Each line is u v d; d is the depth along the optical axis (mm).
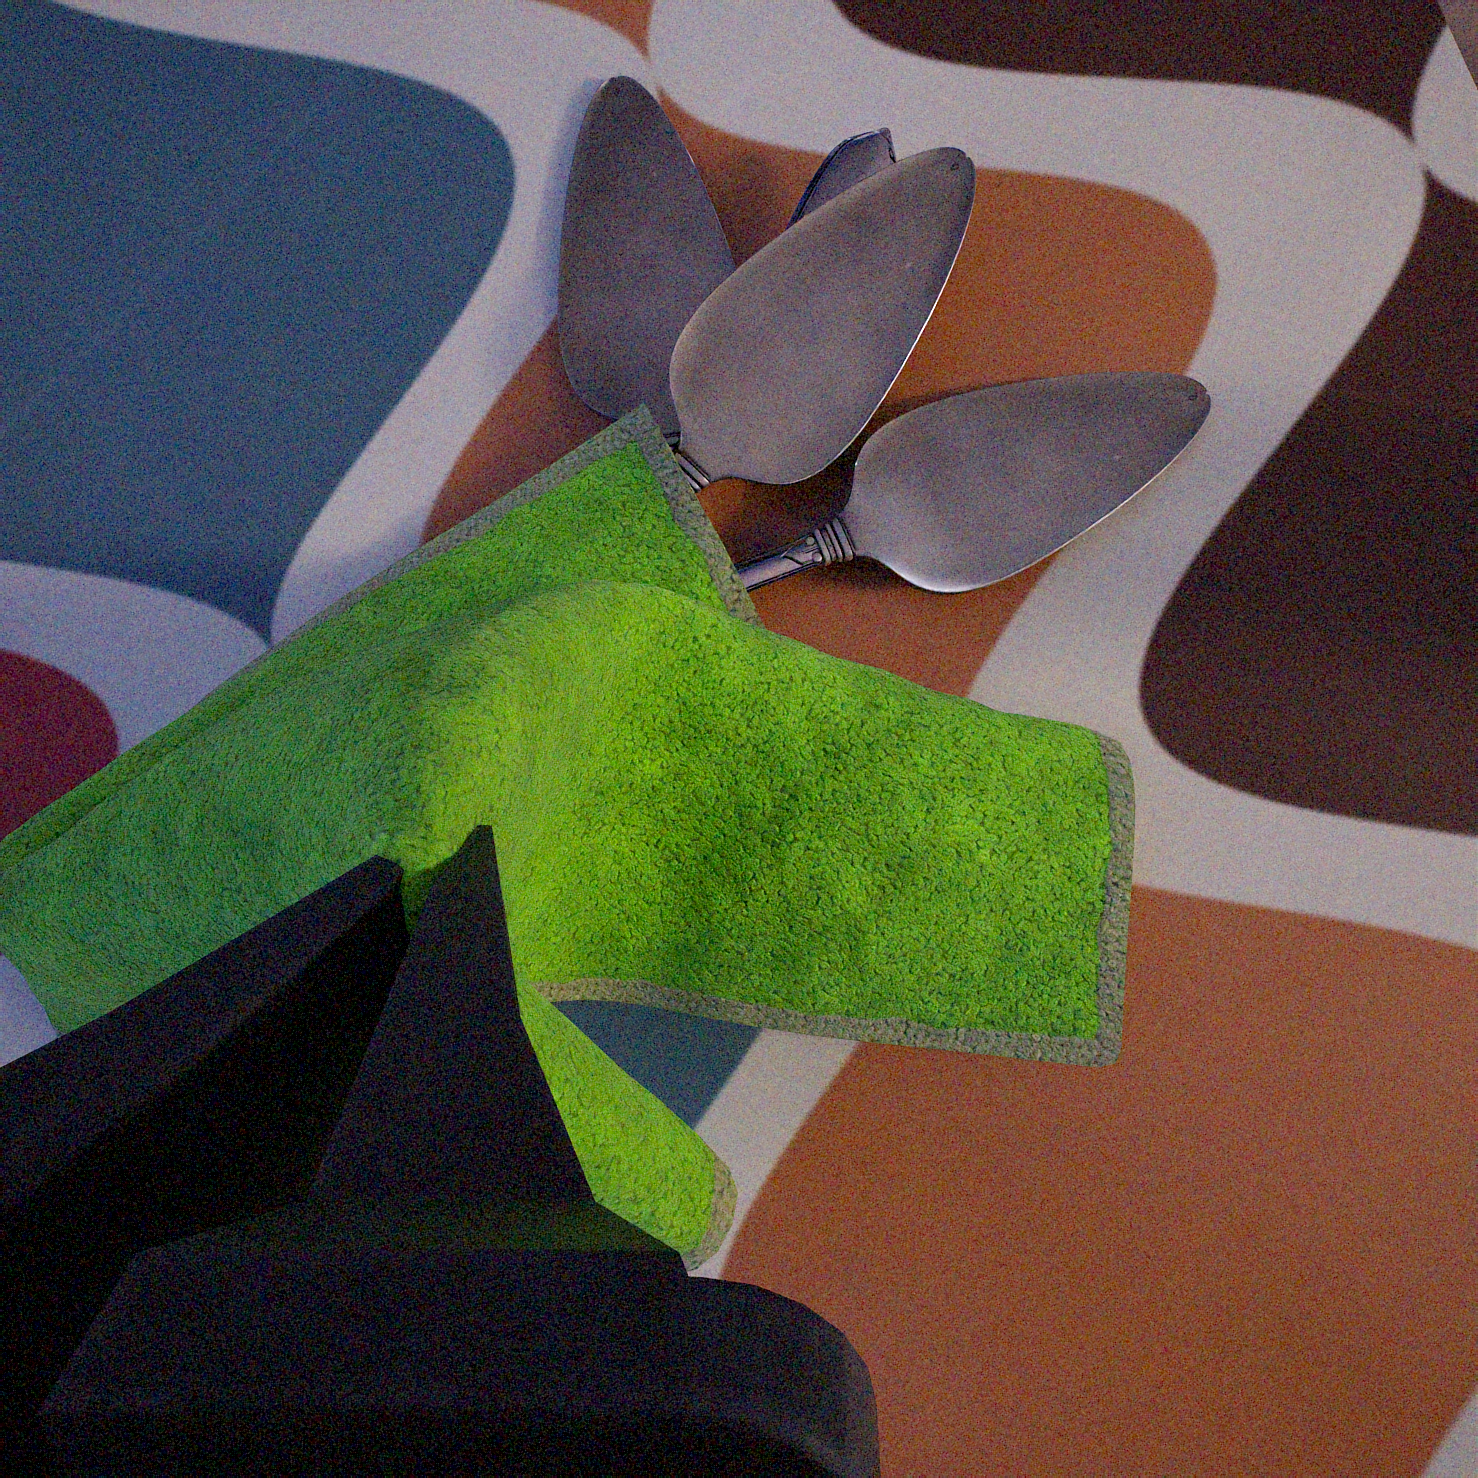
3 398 220
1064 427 202
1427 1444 188
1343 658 198
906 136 212
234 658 213
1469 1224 190
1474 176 204
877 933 190
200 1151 87
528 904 185
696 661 182
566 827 185
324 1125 102
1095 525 203
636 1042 201
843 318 197
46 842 189
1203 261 206
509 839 138
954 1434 192
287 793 137
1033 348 207
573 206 214
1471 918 193
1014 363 207
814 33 215
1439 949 193
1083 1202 194
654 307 211
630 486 197
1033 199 209
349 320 217
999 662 202
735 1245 197
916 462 202
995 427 203
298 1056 97
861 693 188
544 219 216
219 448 217
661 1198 142
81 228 222
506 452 213
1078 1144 195
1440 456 200
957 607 204
